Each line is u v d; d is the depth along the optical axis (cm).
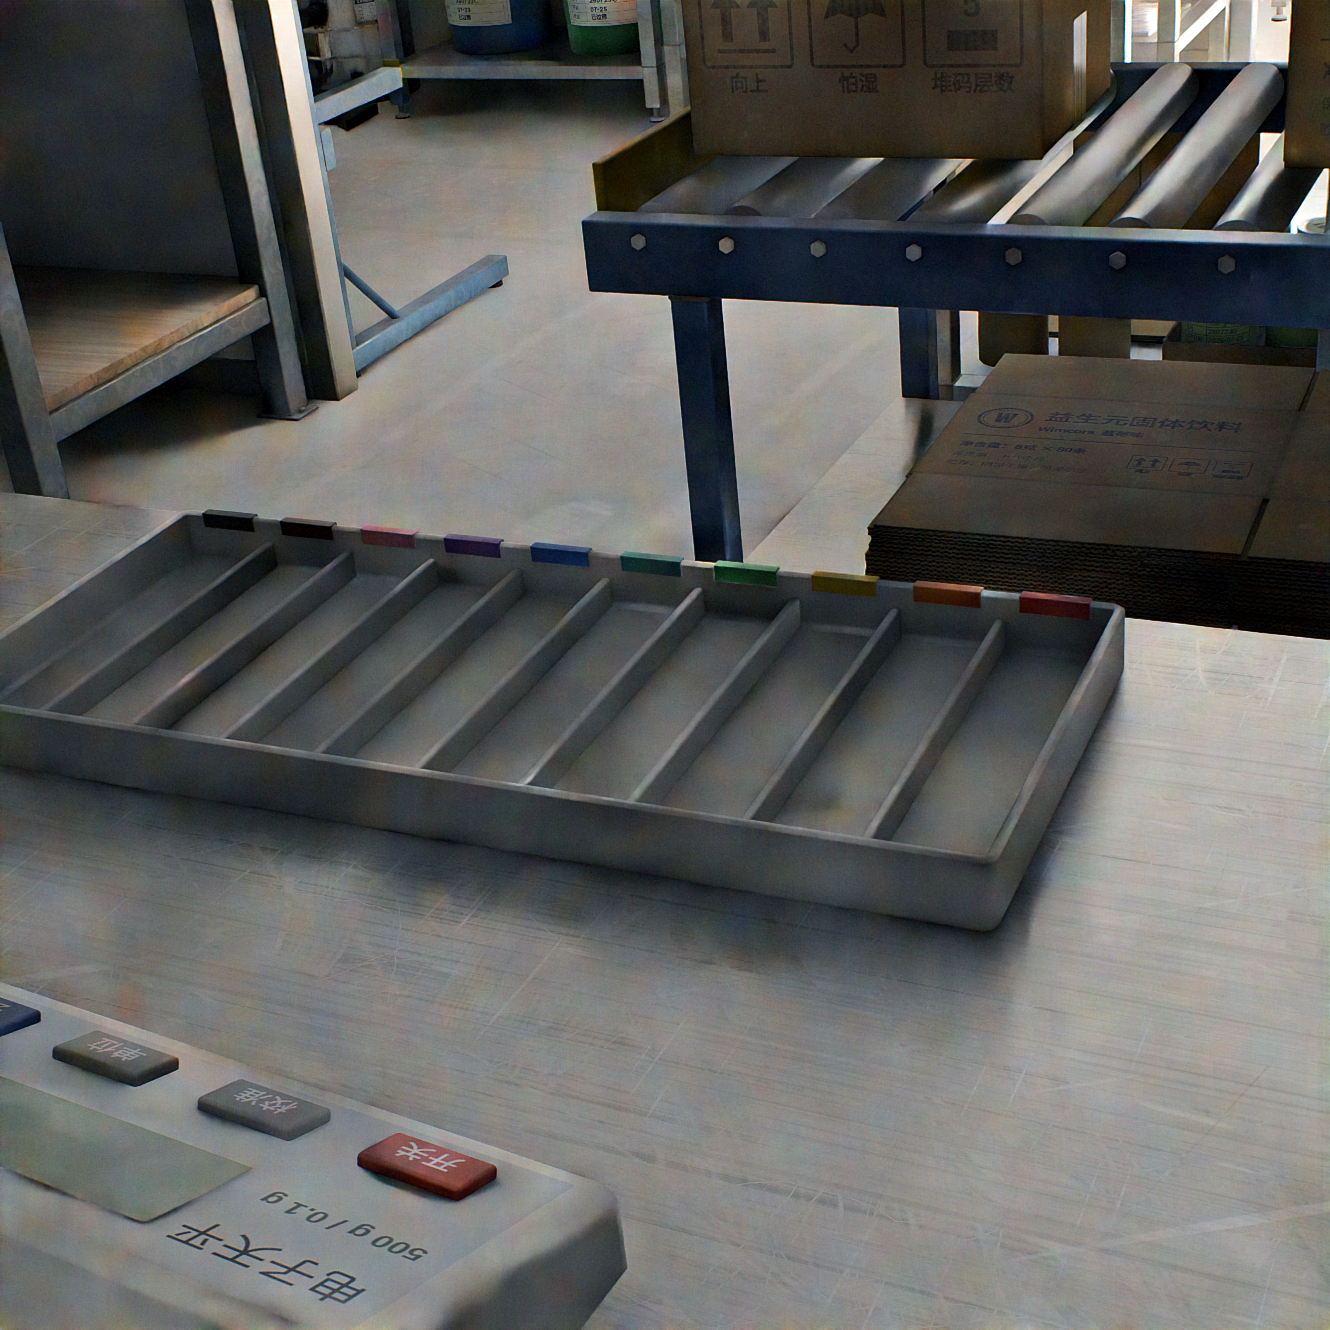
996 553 187.7
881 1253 40.5
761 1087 45.3
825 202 190.0
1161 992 46.9
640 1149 43.8
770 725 58.8
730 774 56.6
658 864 52.7
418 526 279.4
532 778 55.6
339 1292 33.7
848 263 172.1
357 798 56.0
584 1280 37.7
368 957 51.1
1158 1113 43.3
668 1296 40.0
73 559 75.4
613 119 487.5
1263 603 178.6
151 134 318.5
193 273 327.8
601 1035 47.4
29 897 55.1
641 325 347.7
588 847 53.4
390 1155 38.3
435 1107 45.7
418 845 55.6
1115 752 56.5
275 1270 34.2
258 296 312.8
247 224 307.9
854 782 55.6
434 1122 45.3
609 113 493.6
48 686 65.4
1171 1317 38.3
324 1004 49.5
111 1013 50.0
